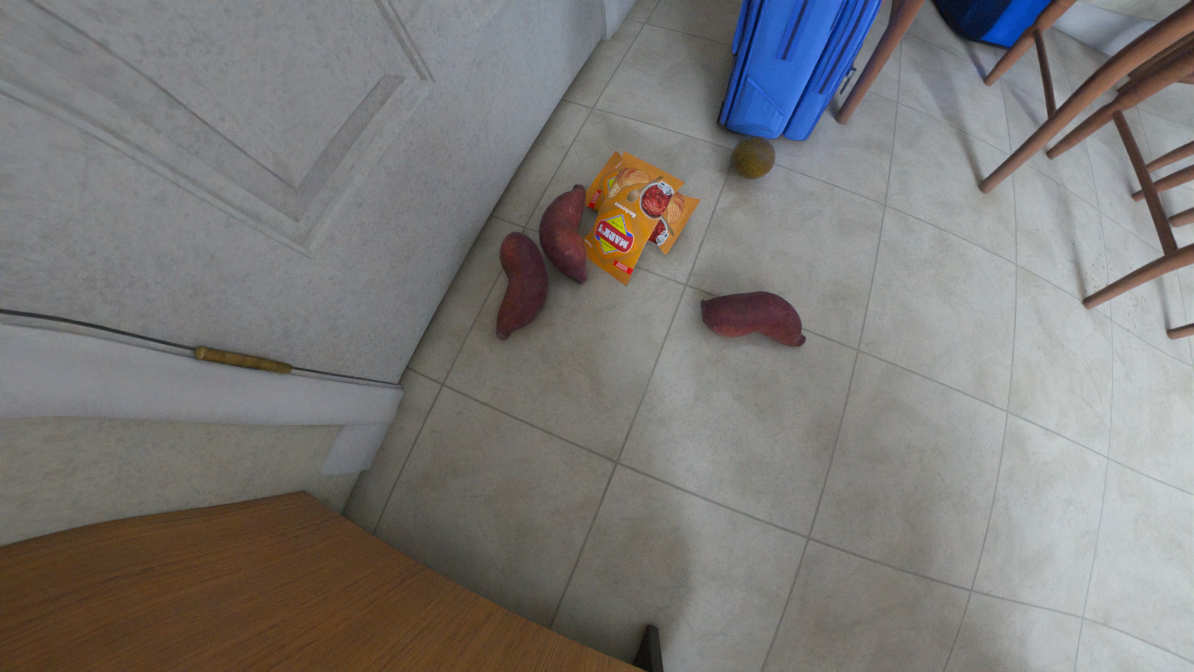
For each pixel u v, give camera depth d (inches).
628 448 19.36
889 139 24.69
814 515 18.17
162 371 8.05
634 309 21.46
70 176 5.11
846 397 19.79
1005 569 16.70
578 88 26.34
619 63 27.01
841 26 15.75
